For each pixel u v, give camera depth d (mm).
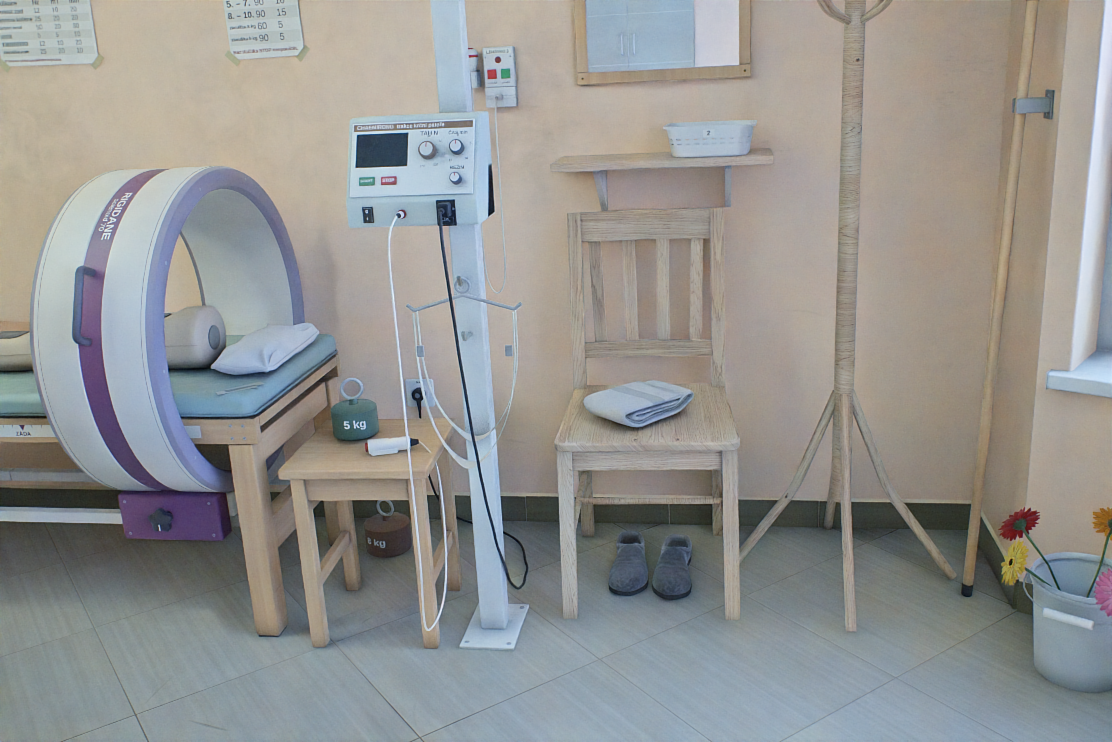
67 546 3022
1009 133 2460
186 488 2424
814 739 2000
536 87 2667
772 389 2802
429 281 2866
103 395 2198
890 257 2652
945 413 2747
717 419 2456
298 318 2888
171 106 2836
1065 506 2288
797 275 2703
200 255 2847
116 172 2434
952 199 2588
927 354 2709
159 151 2879
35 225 3004
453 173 1977
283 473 2270
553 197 2743
